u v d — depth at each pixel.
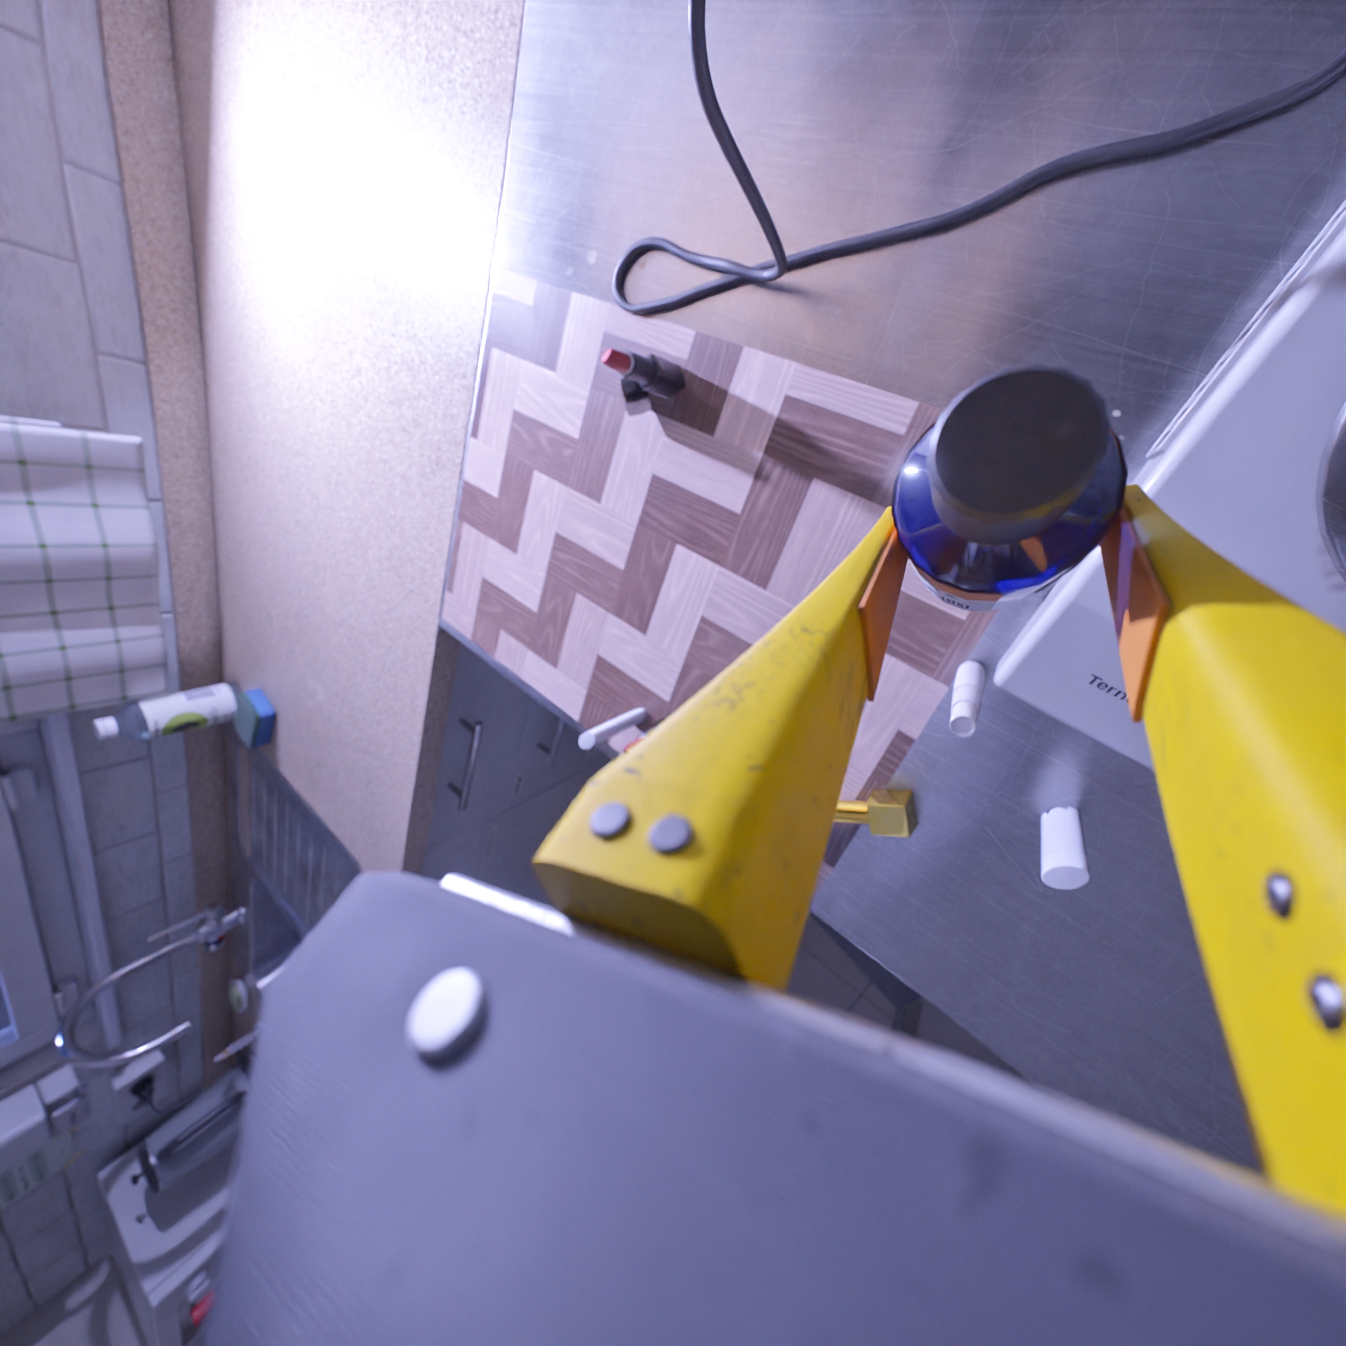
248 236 0.695
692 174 0.379
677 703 0.479
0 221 0.664
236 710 0.984
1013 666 0.291
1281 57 0.240
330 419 0.685
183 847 1.211
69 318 0.733
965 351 0.315
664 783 0.060
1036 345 0.298
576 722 0.555
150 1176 1.317
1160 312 0.271
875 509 0.358
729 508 0.415
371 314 0.599
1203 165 0.256
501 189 0.470
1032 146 0.284
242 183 0.676
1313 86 0.233
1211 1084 0.327
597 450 0.470
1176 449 0.226
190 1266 1.383
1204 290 0.262
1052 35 0.274
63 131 0.668
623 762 0.066
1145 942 0.328
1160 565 0.078
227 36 0.628
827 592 0.094
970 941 0.384
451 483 0.585
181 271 0.775
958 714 0.282
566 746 1.117
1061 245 0.285
